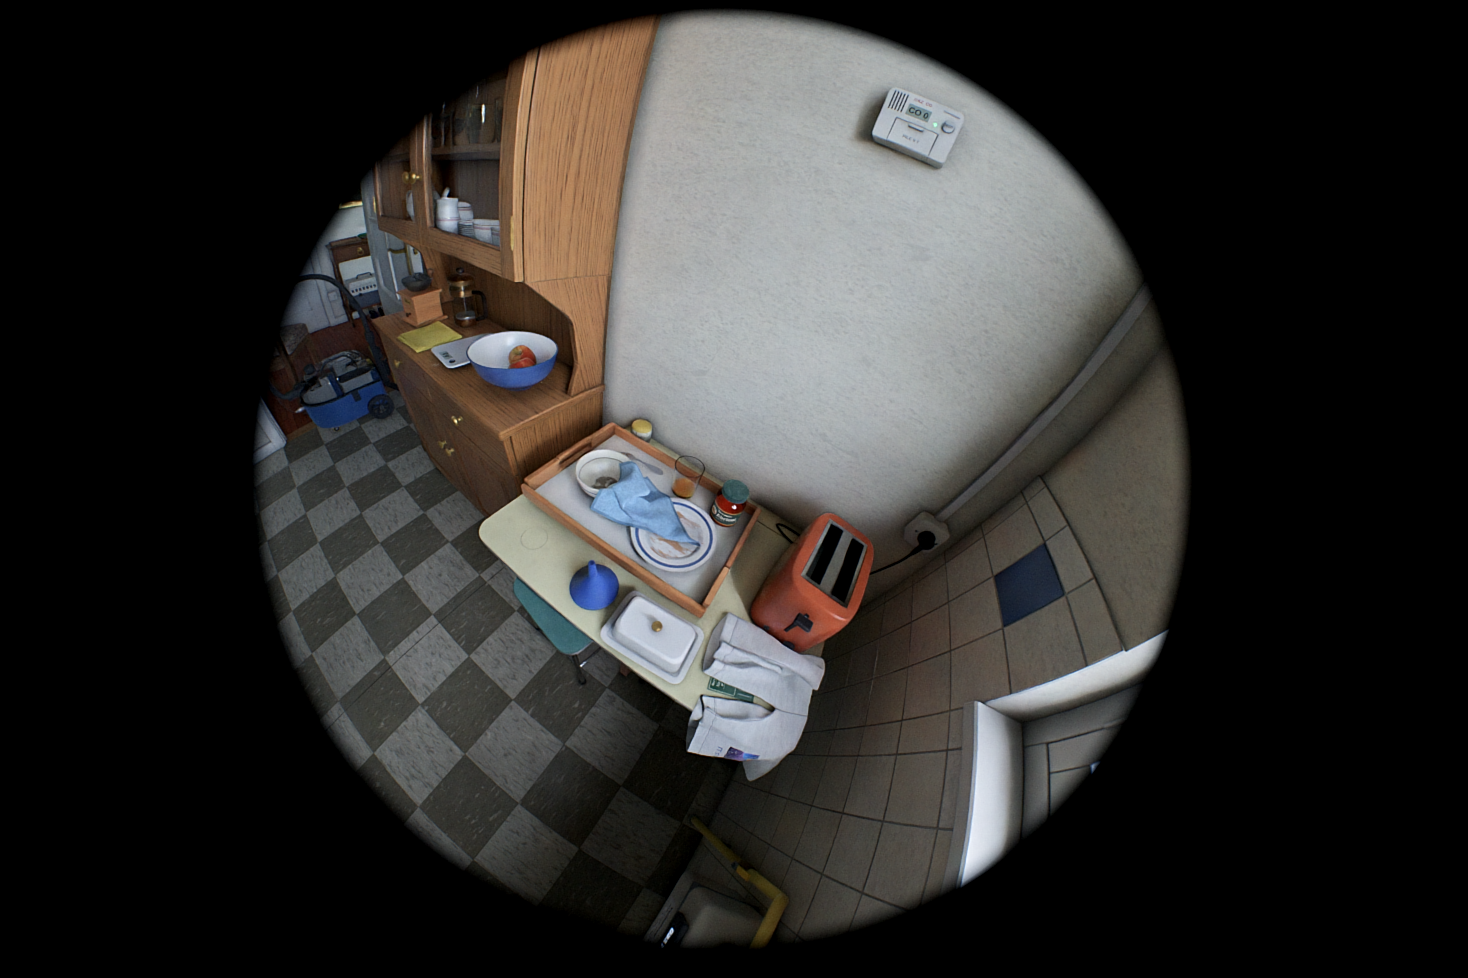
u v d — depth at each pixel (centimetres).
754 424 74.7
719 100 37.8
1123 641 20.5
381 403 140.8
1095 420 38.0
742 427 76.9
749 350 64.7
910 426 57.2
